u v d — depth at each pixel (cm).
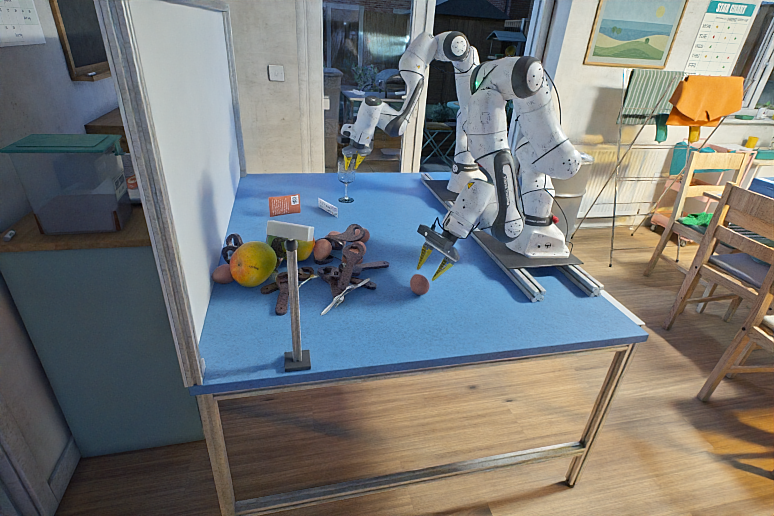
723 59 325.4
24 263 115.3
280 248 135.1
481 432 172.5
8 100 126.1
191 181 106.5
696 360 222.0
